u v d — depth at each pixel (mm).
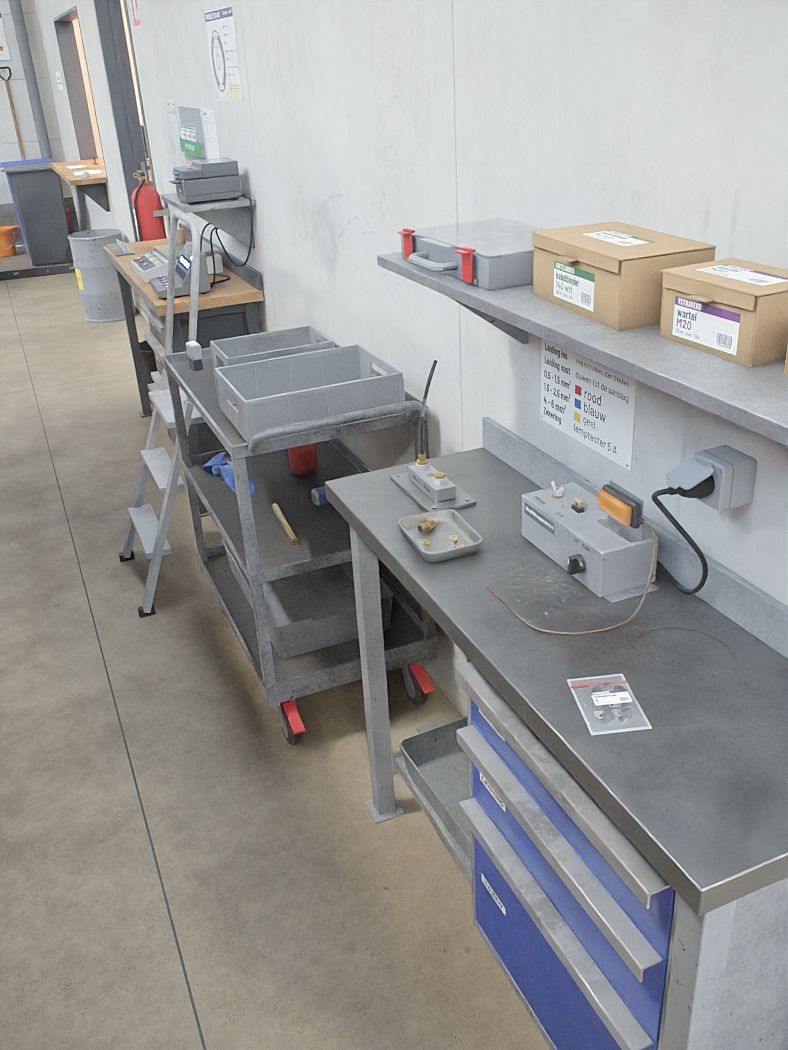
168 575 3502
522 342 1847
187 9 3783
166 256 3857
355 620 2657
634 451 1605
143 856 2263
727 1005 1254
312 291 3082
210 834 2316
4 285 8489
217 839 2300
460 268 1530
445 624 1502
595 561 1487
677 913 1110
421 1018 1845
